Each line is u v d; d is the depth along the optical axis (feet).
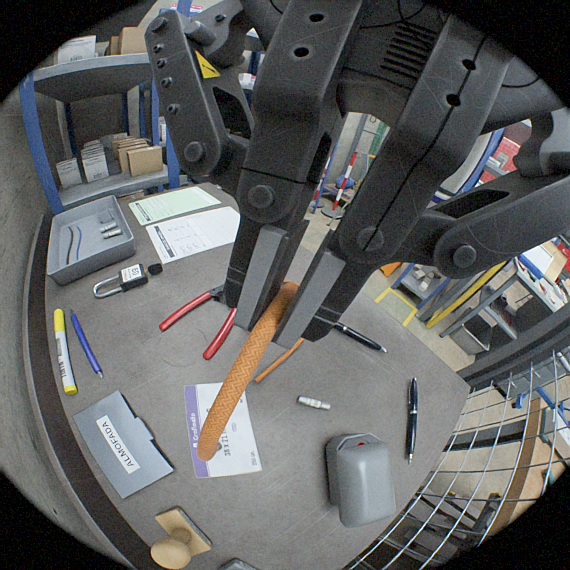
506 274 9.360
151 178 1.731
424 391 0.843
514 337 3.333
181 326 0.888
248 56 3.223
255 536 0.356
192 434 0.526
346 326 1.003
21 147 0.763
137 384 0.669
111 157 2.268
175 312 0.900
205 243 1.298
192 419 0.561
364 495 0.373
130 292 0.948
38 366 0.484
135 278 0.937
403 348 1.007
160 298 0.964
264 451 0.601
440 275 5.903
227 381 0.165
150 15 1.174
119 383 0.649
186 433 0.593
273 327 0.196
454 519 0.829
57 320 0.686
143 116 3.090
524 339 0.849
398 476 0.551
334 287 0.169
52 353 0.621
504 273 9.349
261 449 0.605
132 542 0.207
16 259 0.729
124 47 0.641
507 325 3.574
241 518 0.404
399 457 0.613
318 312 0.187
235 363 0.172
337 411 0.746
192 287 1.048
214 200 1.722
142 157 1.639
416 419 0.707
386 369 0.909
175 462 0.508
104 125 2.795
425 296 5.244
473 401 3.636
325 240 0.166
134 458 0.444
